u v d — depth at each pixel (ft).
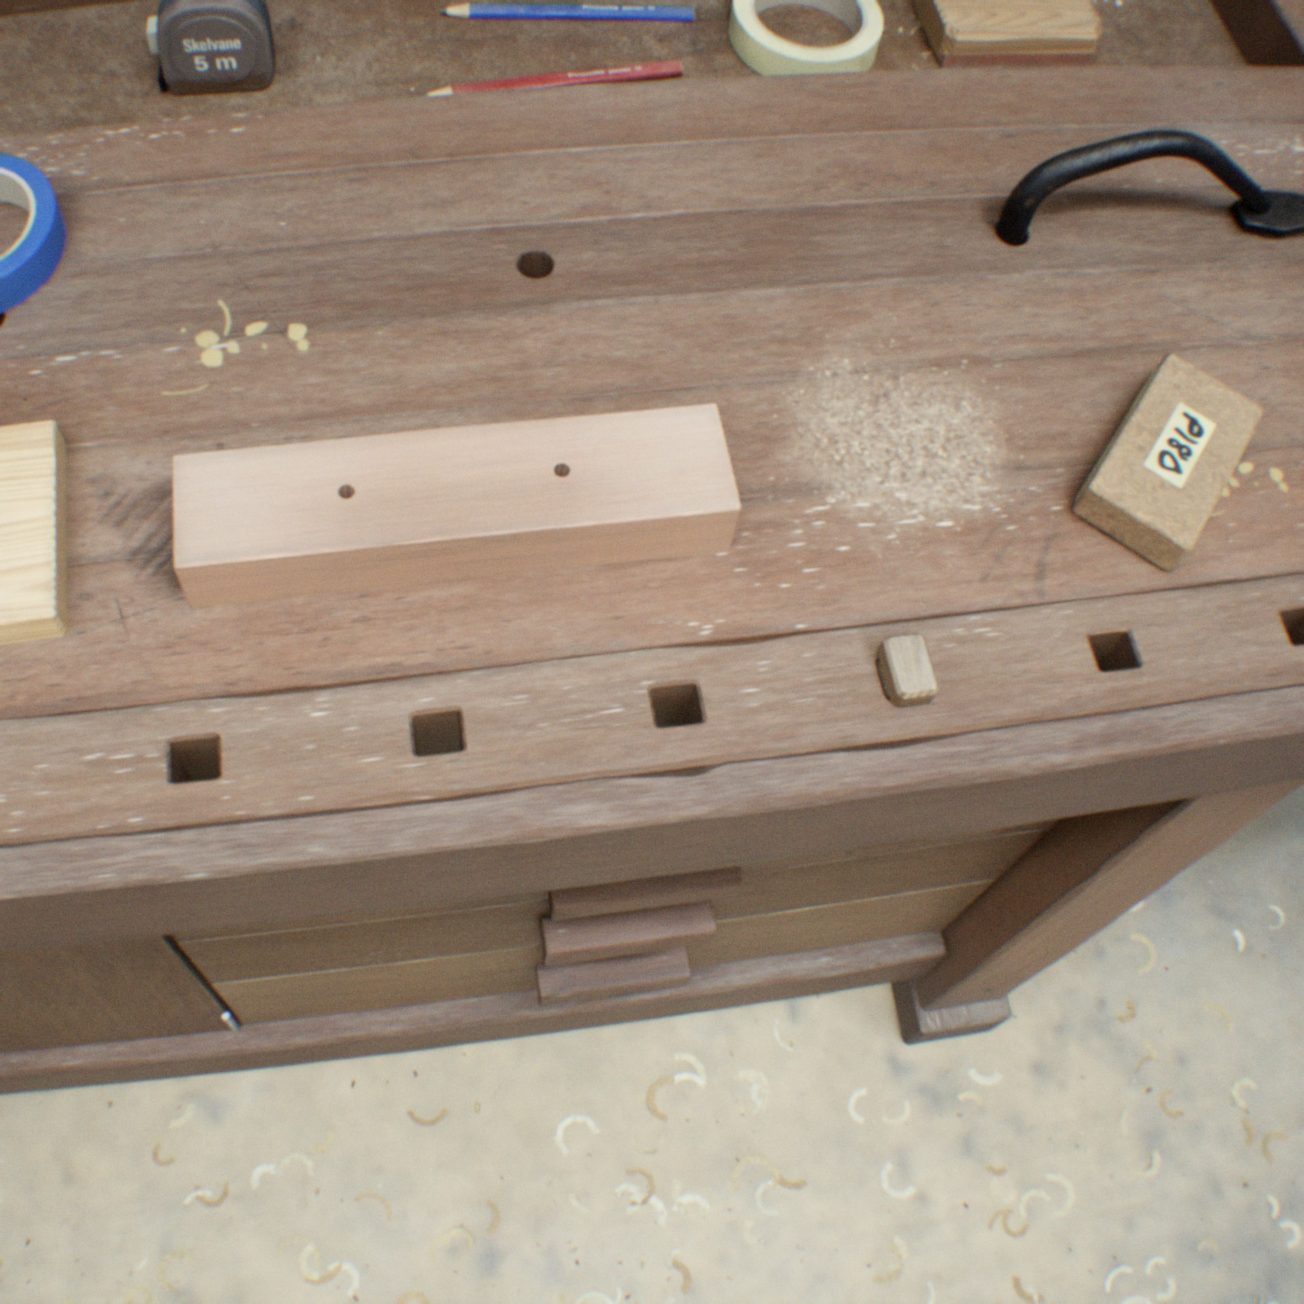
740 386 2.377
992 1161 4.522
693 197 2.579
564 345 2.401
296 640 2.117
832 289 2.489
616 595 2.178
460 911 3.221
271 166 2.573
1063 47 3.029
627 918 3.362
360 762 2.030
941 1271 4.350
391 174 2.574
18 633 2.065
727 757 2.064
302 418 2.307
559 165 2.602
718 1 3.116
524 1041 4.659
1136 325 2.490
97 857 1.943
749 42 2.965
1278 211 2.603
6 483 2.141
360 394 2.335
